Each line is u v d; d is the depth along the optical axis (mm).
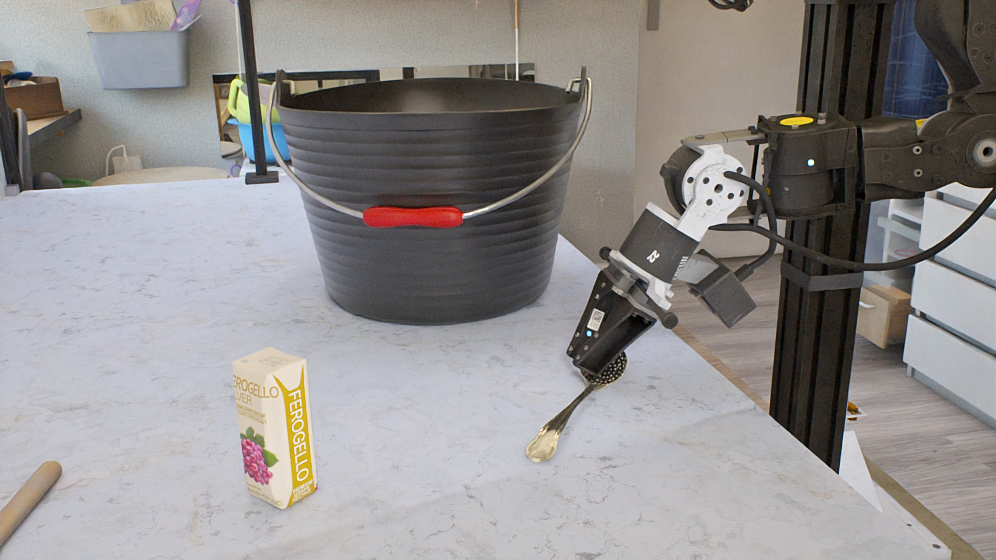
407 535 576
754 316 3014
